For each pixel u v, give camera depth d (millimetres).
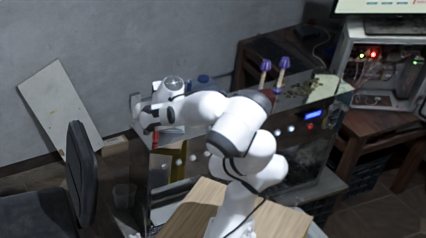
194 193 2177
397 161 3149
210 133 1491
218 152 1487
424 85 2446
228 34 3240
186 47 3221
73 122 2352
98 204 3253
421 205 2896
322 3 3273
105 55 3099
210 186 2192
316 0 3244
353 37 2383
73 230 2517
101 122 3455
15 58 2947
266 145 1487
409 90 2562
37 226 2557
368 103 2651
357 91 2725
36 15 2802
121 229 2686
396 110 2576
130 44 3093
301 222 1993
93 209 2295
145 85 3340
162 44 3156
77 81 3173
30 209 2645
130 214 2749
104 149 3498
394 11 2337
